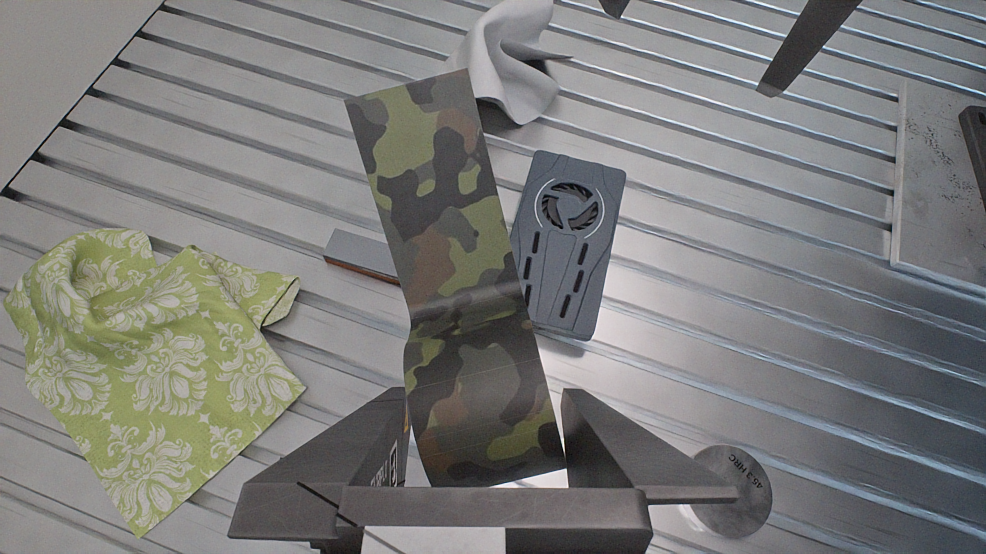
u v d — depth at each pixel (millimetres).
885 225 524
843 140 558
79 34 515
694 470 118
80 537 384
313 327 454
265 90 550
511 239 465
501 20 512
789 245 505
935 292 492
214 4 595
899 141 552
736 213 518
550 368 448
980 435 441
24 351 435
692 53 596
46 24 482
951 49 617
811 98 578
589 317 440
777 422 439
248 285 459
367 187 510
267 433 418
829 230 513
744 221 523
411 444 430
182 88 547
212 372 419
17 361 444
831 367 459
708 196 522
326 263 477
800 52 141
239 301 451
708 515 397
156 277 445
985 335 482
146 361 424
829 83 587
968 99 573
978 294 501
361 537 100
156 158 514
